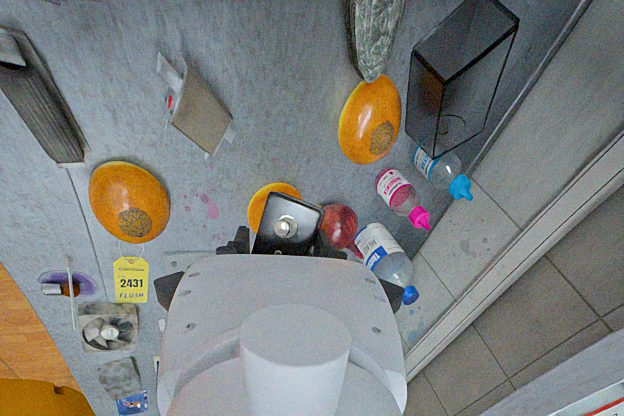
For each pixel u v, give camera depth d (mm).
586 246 338
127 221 312
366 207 488
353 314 111
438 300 547
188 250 427
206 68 263
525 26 344
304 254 197
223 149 324
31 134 259
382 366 93
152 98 266
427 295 566
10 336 1266
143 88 259
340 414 59
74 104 253
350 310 113
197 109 263
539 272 387
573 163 333
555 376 228
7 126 252
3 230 305
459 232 473
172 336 97
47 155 271
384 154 374
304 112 322
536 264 388
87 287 400
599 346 198
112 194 289
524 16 342
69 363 506
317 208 187
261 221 187
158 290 152
